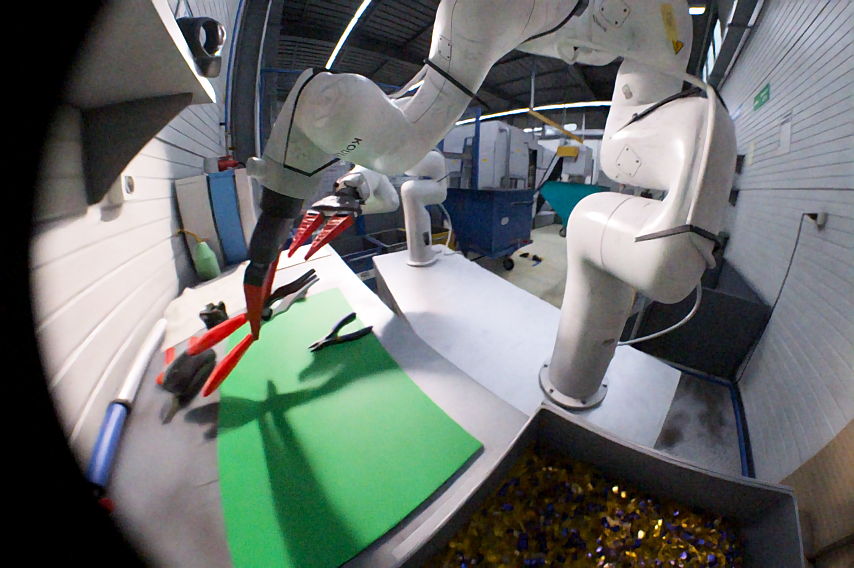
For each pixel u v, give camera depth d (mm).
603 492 111
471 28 137
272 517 57
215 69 140
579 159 4143
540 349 420
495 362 383
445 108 222
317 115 119
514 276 2624
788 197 749
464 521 97
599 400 289
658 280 155
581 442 143
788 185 746
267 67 1600
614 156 213
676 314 1201
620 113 200
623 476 124
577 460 151
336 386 208
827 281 399
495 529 97
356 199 418
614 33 183
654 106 154
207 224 392
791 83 548
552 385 323
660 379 323
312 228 336
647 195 8444
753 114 1148
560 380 304
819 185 472
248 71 826
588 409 285
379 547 73
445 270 768
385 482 123
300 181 168
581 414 277
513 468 149
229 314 267
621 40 190
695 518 75
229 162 608
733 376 967
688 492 88
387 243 2317
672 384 307
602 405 289
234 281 382
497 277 735
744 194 1423
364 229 2277
